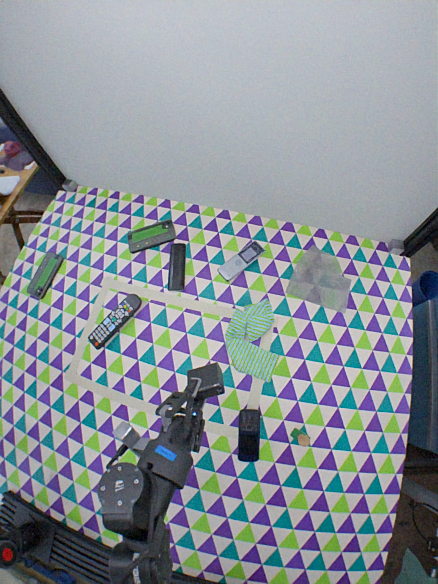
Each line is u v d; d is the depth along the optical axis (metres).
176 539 0.386
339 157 0.532
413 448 1.007
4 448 0.433
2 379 0.522
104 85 0.465
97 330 0.598
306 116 0.462
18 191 0.905
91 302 0.654
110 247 0.740
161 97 0.481
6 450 0.432
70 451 0.462
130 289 0.678
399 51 0.310
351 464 0.481
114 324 0.608
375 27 0.290
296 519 0.420
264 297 0.682
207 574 0.346
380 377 0.582
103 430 0.498
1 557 0.202
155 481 0.228
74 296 0.659
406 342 0.624
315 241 0.769
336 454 0.495
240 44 0.361
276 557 0.373
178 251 0.718
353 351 0.615
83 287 0.674
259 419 0.525
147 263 0.719
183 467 0.277
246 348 0.613
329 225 0.765
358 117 0.435
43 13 0.315
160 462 0.266
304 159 0.562
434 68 0.313
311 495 0.448
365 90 0.384
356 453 0.494
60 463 0.443
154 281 0.693
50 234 0.756
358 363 0.600
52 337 0.597
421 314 1.104
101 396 0.538
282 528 0.410
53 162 0.752
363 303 0.678
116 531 0.169
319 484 0.461
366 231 0.747
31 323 0.610
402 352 0.611
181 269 0.693
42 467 0.430
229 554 0.375
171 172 0.700
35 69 0.430
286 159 0.574
